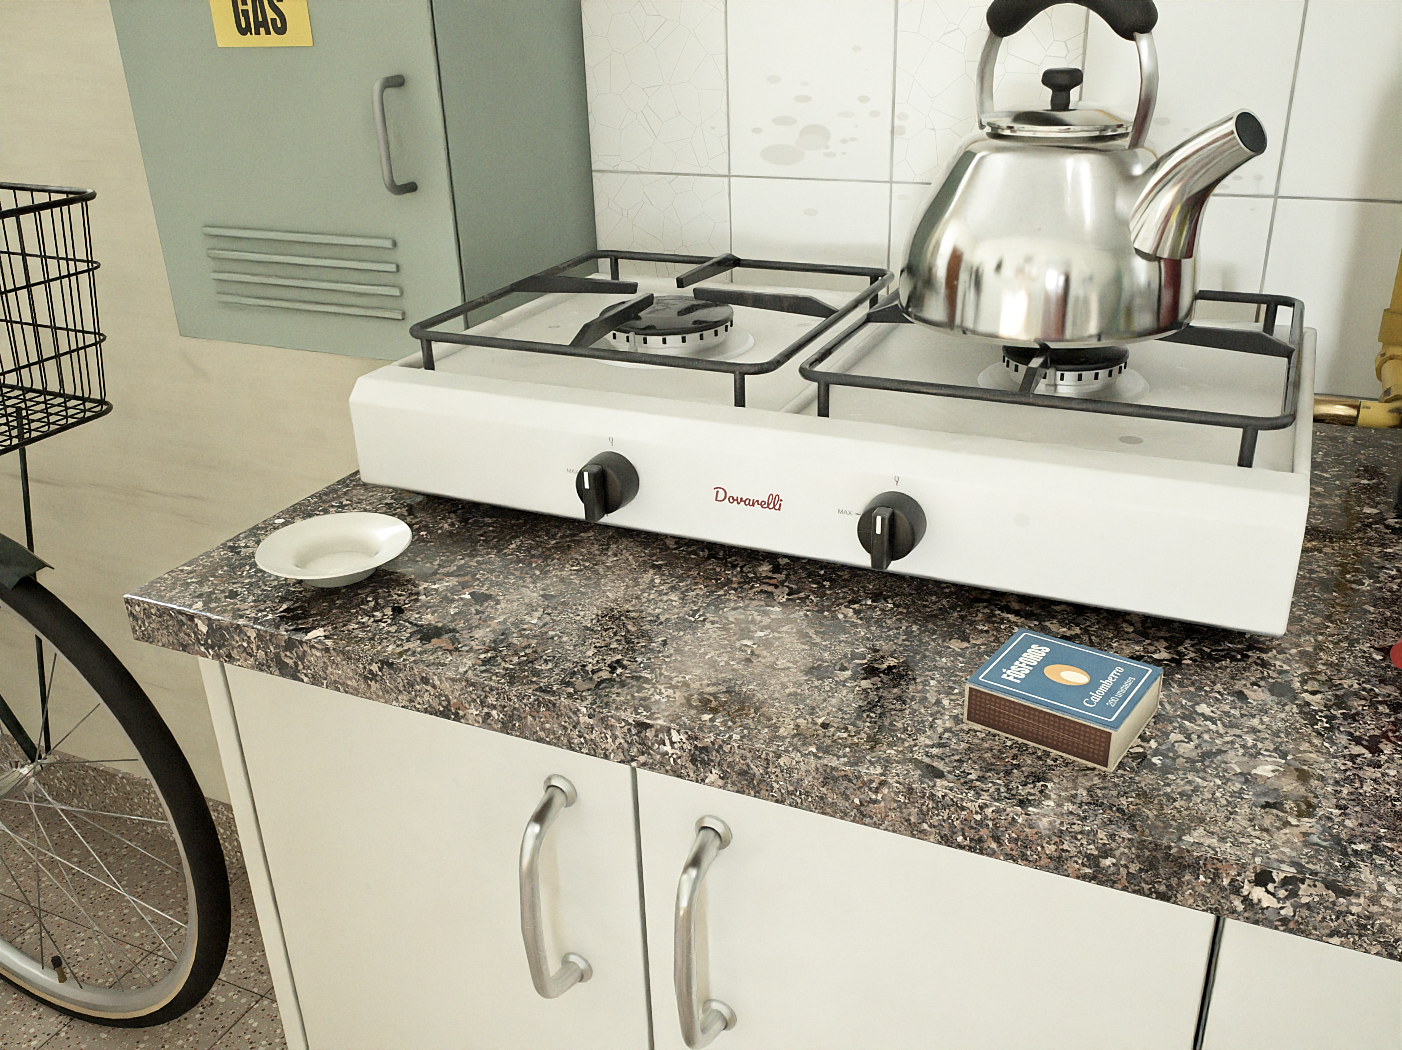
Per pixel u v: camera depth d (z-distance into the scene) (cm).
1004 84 98.1
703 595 69.5
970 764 54.2
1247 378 76.9
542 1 104.8
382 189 99.9
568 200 113.3
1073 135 68.8
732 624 66.4
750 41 105.3
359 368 138.4
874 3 99.8
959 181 71.3
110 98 138.4
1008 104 98.5
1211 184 65.0
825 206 108.2
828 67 103.4
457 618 68.0
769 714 58.3
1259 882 48.0
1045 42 95.6
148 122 107.6
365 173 100.0
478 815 72.1
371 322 105.8
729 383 79.3
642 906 69.8
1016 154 68.9
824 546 68.5
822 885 62.9
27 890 181.3
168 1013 146.3
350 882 80.1
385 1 93.0
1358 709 57.1
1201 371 78.4
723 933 67.3
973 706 56.5
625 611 68.1
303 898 83.1
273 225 106.2
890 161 104.4
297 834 80.5
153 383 153.7
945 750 55.2
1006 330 69.5
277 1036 154.7
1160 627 64.6
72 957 168.5
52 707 192.4
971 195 70.2
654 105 111.3
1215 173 64.3
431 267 100.8
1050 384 73.2
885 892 61.3
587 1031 75.7
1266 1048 55.5
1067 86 70.7
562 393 75.3
